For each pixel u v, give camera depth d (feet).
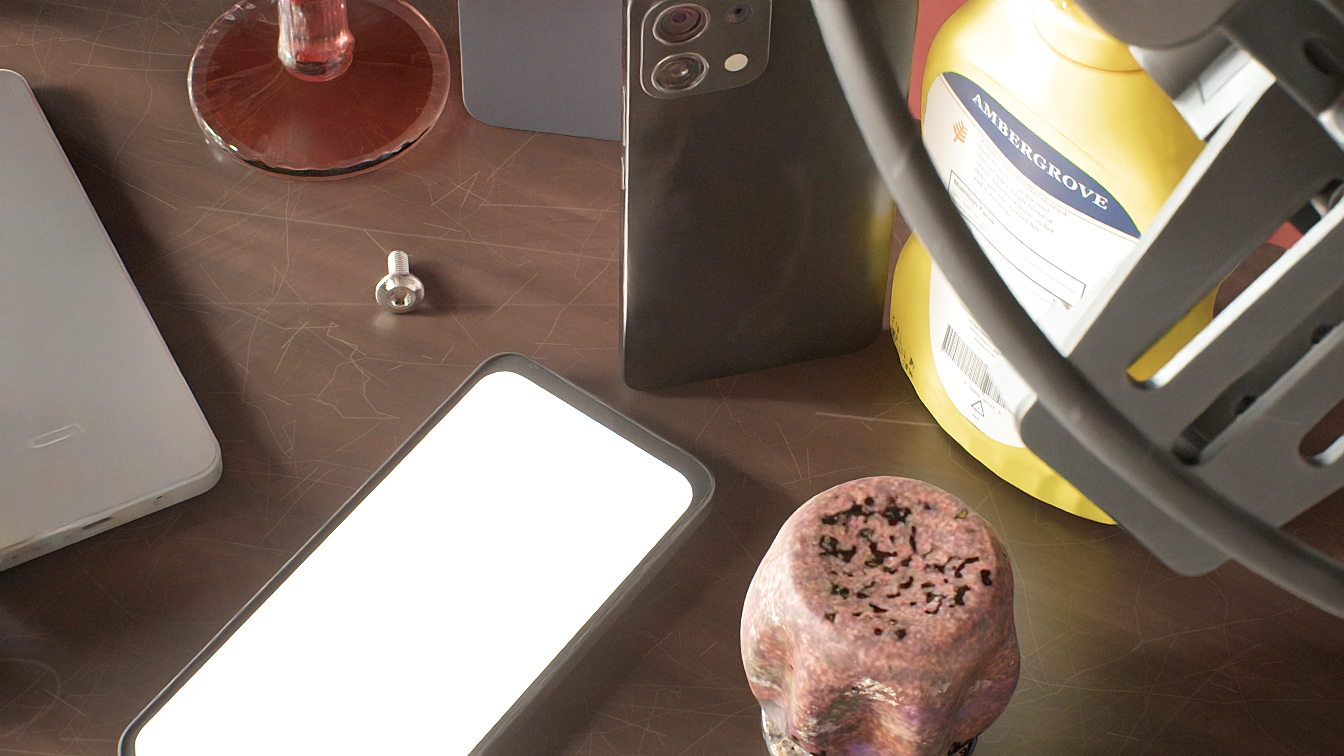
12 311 2.984
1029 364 1.181
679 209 2.787
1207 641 2.826
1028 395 1.461
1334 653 2.822
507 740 2.741
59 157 3.101
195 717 2.718
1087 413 1.190
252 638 2.767
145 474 2.874
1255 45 1.283
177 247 3.074
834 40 1.150
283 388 2.974
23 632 2.805
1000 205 2.690
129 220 3.093
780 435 2.953
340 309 3.032
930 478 2.927
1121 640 2.825
